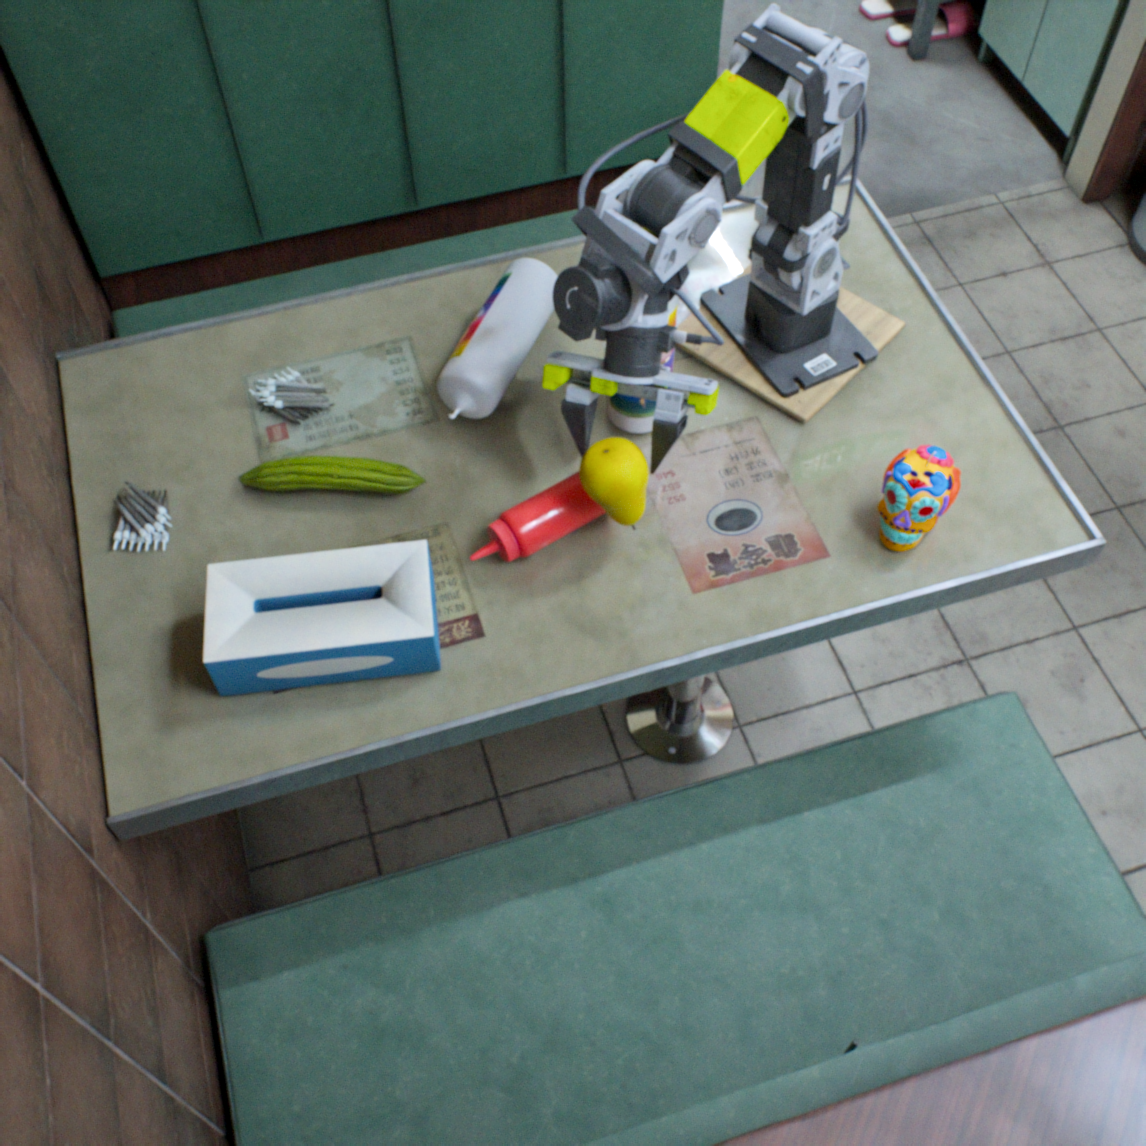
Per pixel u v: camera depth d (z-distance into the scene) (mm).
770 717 2006
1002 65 2946
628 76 1872
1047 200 2697
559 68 1824
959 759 1468
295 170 1827
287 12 1635
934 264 2590
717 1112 759
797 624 1222
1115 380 2402
